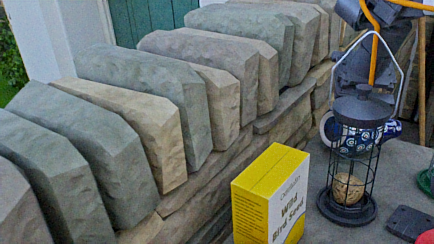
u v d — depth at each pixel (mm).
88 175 388
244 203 482
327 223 627
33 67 2227
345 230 610
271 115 726
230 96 573
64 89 545
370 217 616
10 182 334
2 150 401
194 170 542
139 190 449
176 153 497
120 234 472
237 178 489
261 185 473
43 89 536
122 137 425
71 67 1949
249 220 492
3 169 339
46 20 1891
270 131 766
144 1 1759
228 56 593
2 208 314
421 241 429
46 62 2096
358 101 542
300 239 600
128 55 573
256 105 677
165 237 536
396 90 2031
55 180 359
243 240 521
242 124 652
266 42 707
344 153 751
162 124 448
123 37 1979
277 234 507
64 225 396
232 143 645
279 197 475
